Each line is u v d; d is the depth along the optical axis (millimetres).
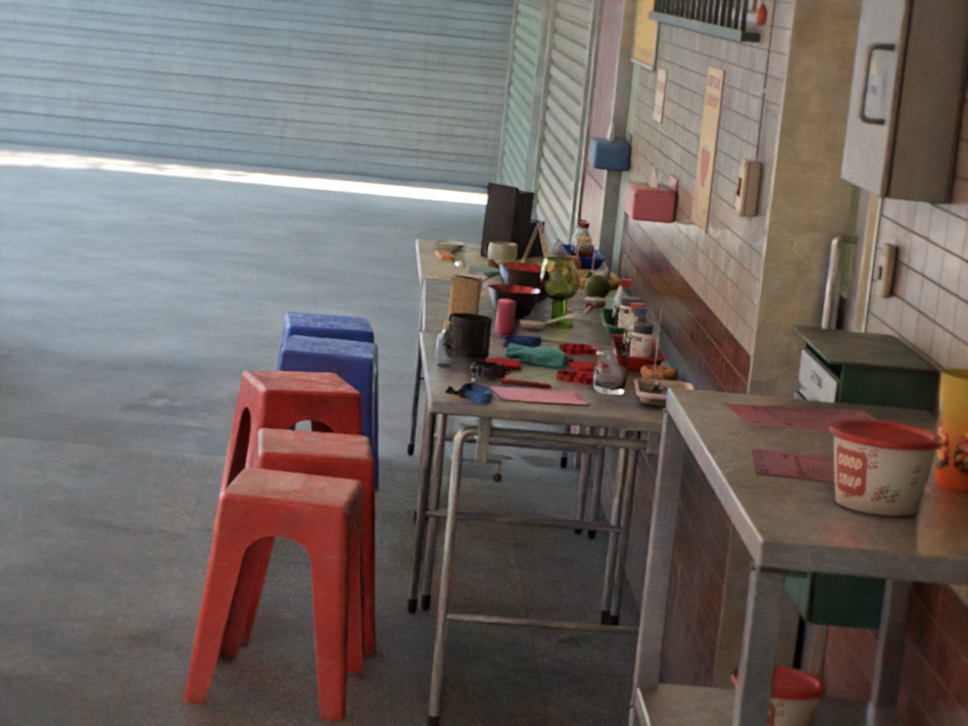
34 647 5176
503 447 7828
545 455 7766
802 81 4438
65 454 7089
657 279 6217
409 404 8420
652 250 6391
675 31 6313
